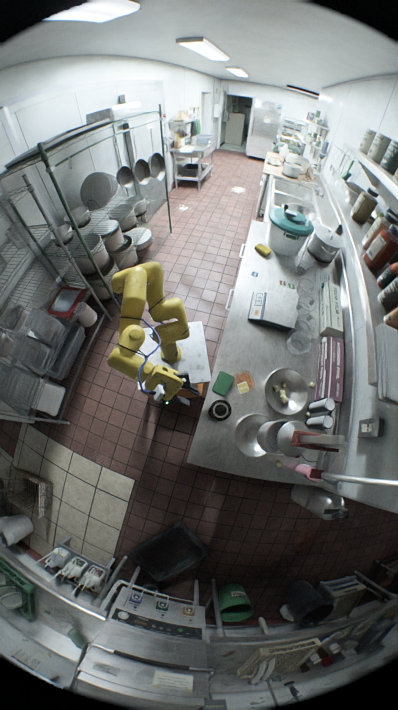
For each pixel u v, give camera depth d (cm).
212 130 365.8
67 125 77.2
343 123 90.3
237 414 92.6
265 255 129.2
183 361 119.9
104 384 185.8
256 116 287.1
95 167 138.8
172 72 110.2
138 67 70.1
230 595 92.8
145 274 72.7
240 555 126.2
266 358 103.0
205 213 288.0
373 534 118.5
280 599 96.8
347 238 70.2
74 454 158.9
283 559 121.3
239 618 71.4
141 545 125.7
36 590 39.9
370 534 119.4
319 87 106.3
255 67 92.7
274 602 95.4
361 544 115.8
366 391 77.6
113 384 186.1
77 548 118.9
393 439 51.2
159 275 83.3
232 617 73.8
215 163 393.8
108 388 184.5
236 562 122.9
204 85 194.3
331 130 122.3
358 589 64.9
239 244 259.2
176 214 286.0
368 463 59.3
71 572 79.7
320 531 131.0
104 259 157.3
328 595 73.8
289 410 89.4
